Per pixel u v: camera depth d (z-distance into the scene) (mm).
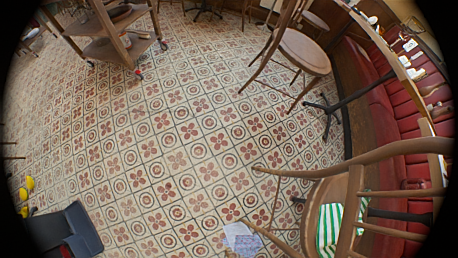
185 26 1122
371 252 351
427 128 131
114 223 498
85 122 640
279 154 827
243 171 751
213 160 742
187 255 526
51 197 406
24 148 409
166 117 774
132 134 696
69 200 452
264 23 1333
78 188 499
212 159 743
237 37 1175
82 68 760
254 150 806
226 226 624
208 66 965
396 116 673
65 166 511
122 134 682
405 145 103
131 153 660
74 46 534
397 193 95
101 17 325
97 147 616
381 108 627
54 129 552
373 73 808
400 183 420
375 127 646
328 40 1339
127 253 450
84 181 526
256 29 1314
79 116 640
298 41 574
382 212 308
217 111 848
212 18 1256
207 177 705
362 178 177
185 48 1000
